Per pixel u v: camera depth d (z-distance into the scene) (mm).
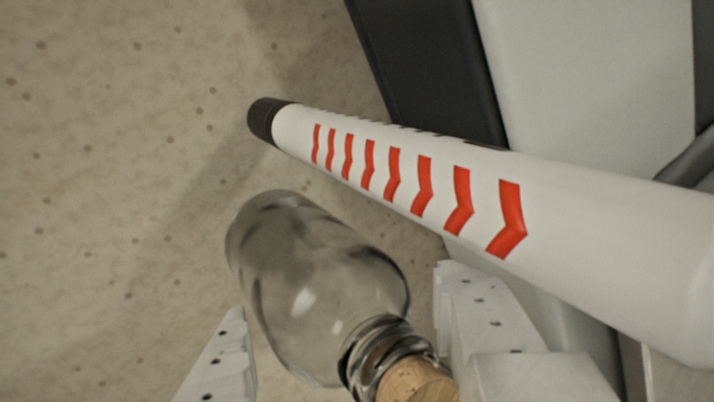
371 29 140
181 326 160
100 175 134
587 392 56
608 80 124
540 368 61
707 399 193
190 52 137
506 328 86
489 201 51
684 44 136
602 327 162
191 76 139
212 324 165
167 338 159
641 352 126
